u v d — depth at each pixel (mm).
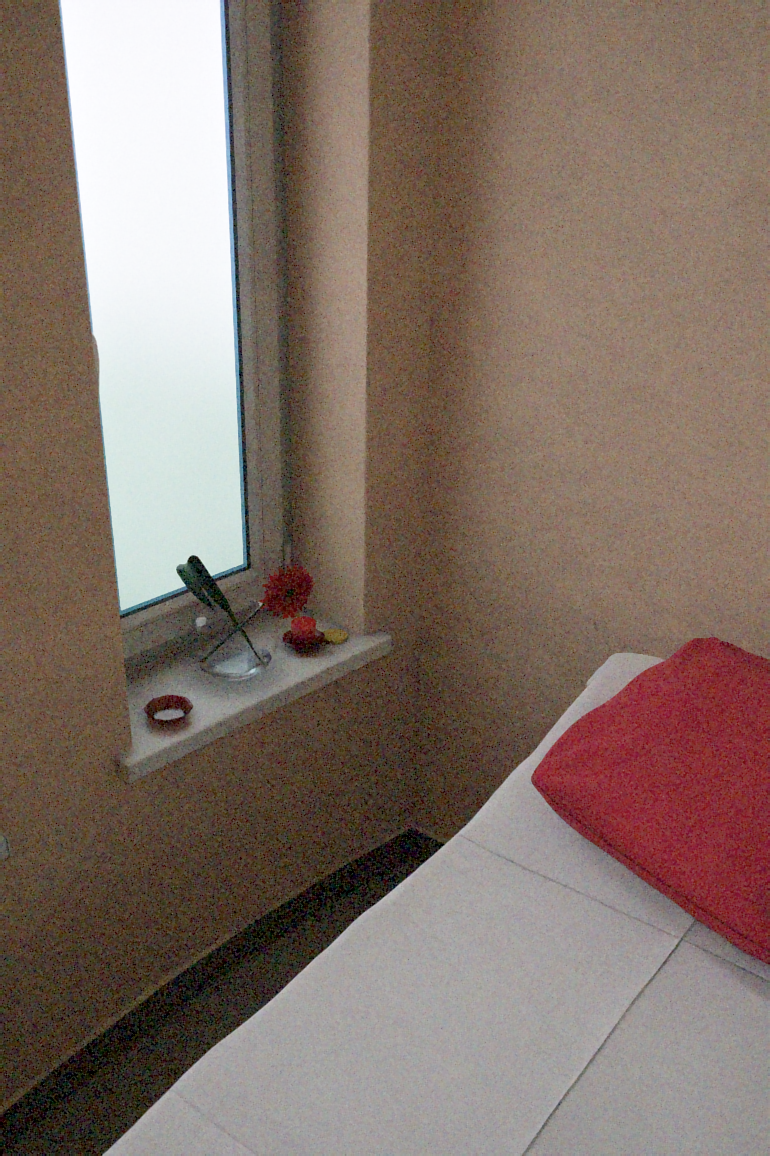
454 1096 1166
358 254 1850
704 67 1548
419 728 2348
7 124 1334
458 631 2187
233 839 2080
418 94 1789
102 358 1773
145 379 1845
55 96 1371
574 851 1505
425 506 2129
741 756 1418
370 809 2351
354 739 2237
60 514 1564
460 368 1971
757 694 1498
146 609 1992
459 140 1818
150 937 1991
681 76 1571
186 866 2006
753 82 1516
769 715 1464
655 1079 1189
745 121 1539
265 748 2062
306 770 2168
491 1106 1155
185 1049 2020
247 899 2168
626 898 1431
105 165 1670
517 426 1939
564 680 2067
